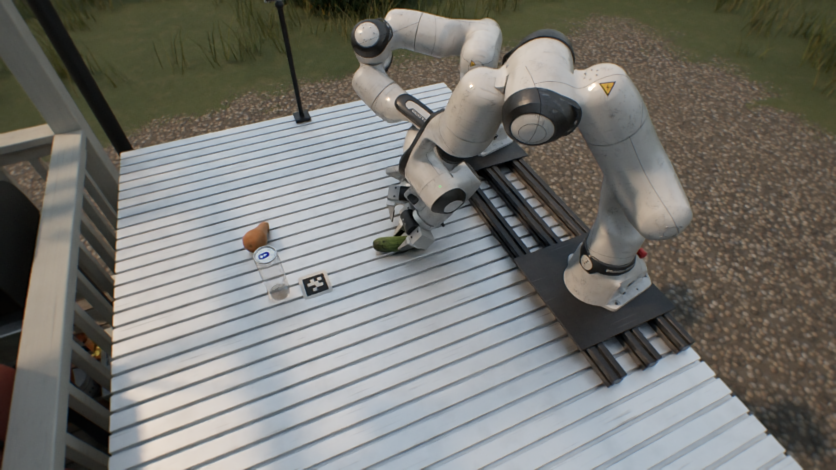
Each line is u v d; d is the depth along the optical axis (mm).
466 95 746
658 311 1060
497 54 1215
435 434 909
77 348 1091
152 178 1455
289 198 1392
